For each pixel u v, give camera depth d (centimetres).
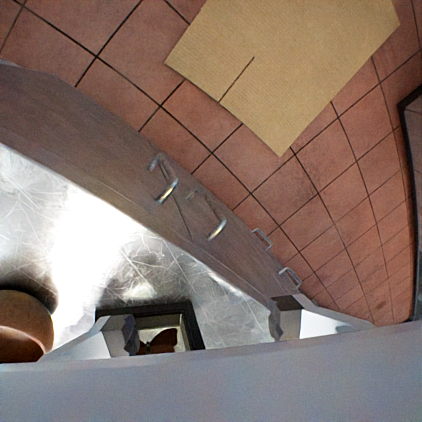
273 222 127.8
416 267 187.8
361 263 169.7
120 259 23.8
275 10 48.6
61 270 23.2
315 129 87.7
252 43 58.2
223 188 107.6
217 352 5.3
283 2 46.3
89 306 28.0
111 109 72.0
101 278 25.2
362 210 128.5
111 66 59.8
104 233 21.2
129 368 5.1
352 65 63.1
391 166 104.3
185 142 87.8
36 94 26.3
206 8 47.9
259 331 40.1
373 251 160.9
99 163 24.5
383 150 96.3
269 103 77.2
